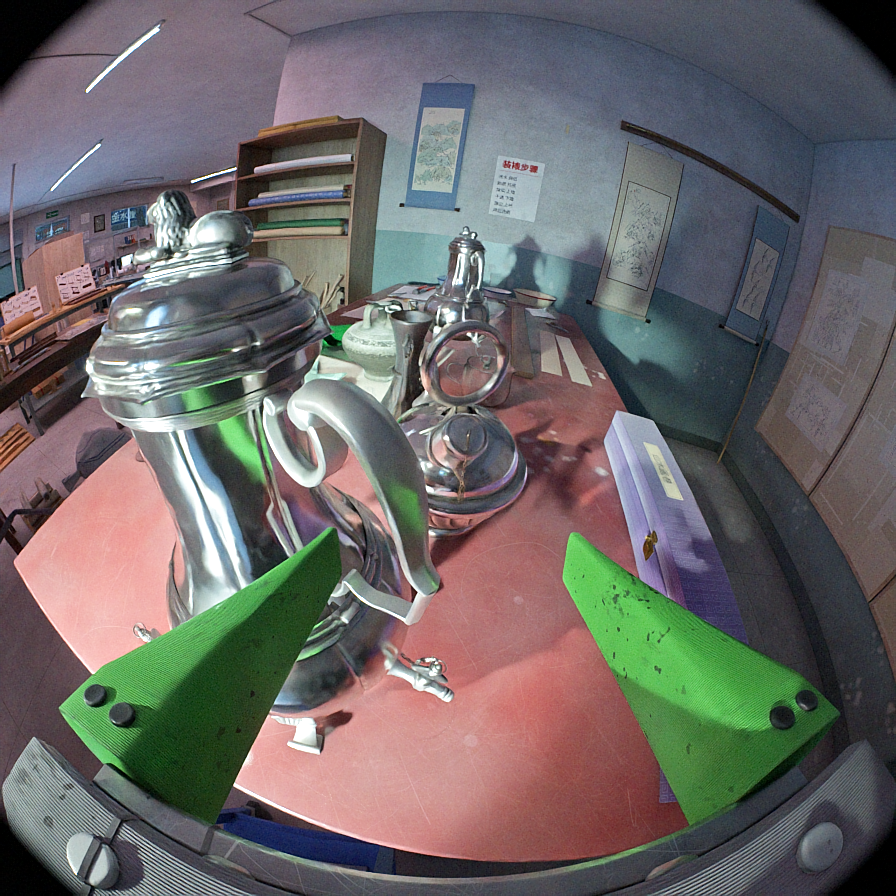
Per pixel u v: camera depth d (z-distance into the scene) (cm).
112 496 34.3
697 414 229.3
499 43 102.7
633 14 51.7
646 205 151.1
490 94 130.3
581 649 30.5
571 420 70.1
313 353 9.7
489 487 33.3
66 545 25.1
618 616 6.4
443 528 38.7
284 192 159.4
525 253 193.5
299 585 7.1
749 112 81.7
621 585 6.7
